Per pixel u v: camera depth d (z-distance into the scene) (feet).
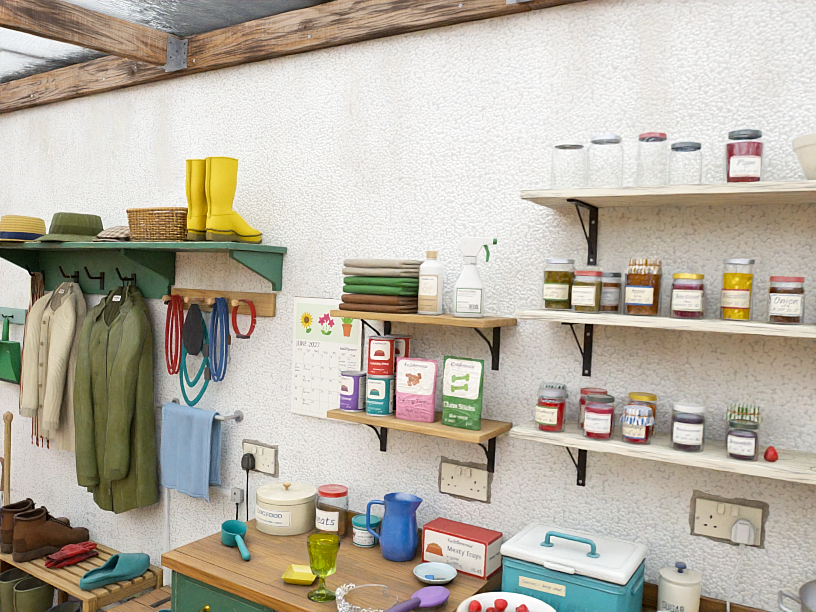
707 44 5.307
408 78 6.767
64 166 9.894
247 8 7.294
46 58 9.206
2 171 10.828
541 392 5.394
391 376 6.304
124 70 8.898
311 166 7.427
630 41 5.623
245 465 7.815
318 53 7.365
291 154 7.577
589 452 5.842
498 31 6.251
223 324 7.892
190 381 8.480
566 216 5.933
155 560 8.888
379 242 6.966
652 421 5.036
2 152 10.827
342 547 6.570
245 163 7.949
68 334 9.041
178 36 8.278
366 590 5.668
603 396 5.214
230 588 5.743
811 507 4.954
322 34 7.141
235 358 8.061
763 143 4.837
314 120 7.401
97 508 9.547
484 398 6.362
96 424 8.661
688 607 5.005
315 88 7.390
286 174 7.617
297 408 7.503
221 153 8.158
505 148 6.228
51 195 10.077
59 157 9.962
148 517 8.950
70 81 9.552
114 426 8.308
